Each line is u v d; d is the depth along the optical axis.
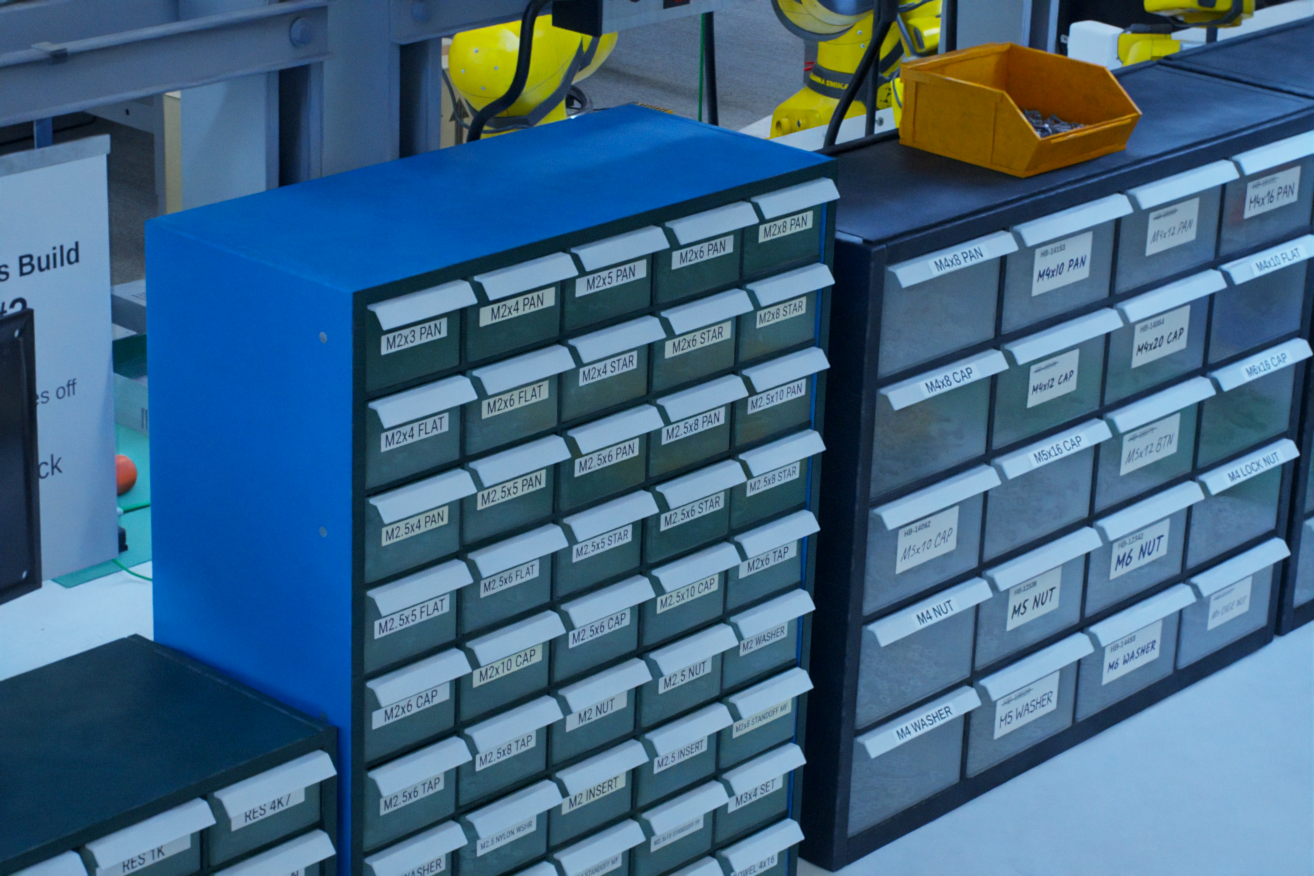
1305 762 2.088
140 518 2.401
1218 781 2.057
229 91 1.646
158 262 1.574
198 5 1.646
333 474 1.521
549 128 1.766
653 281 1.644
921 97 1.970
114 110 5.731
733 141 1.755
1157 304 2.008
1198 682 2.200
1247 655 2.246
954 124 1.956
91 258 1.568
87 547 1.615
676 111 6.832
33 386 1.212
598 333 1.617
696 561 1.722
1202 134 2.030
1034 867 1.937
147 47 1.555
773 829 1.851
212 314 1.555
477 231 1.577
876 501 1.849
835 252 1.798
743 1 1.818
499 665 1.632
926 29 3.183
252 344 1.539
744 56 7.323
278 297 1.517
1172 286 2.029
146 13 1.644
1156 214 1.994
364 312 1.487
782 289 1.712
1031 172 1.932
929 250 1.820
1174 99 2.125
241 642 1.603
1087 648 2.051
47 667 1.600
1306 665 2.234
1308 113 2.105
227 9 1.631
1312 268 2.165
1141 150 1.999
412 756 1.595
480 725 1.631
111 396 1.601
